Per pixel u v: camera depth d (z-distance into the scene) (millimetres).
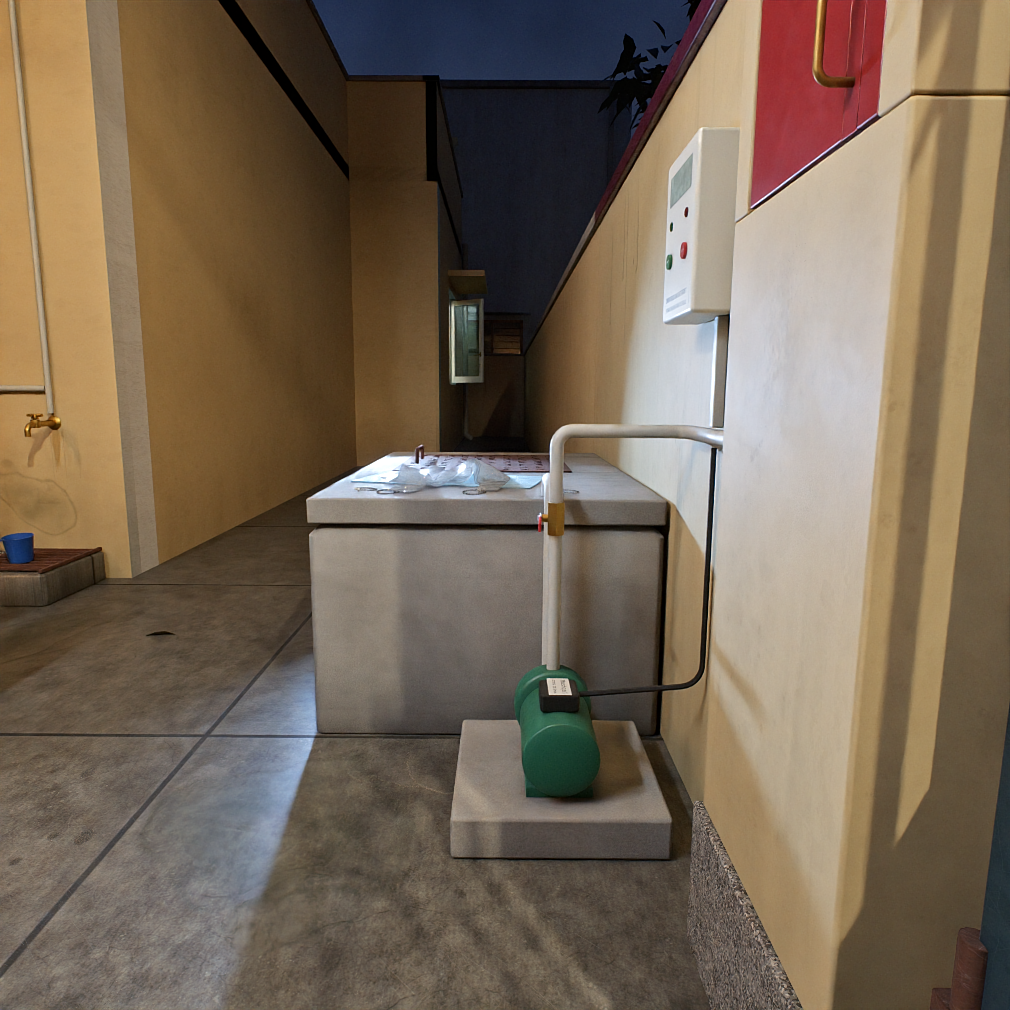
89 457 2840
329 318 6202
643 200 1833
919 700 546
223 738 1571
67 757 1486
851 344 556
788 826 672
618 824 1154
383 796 1349
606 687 1570
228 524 3944
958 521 523
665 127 1587
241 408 4130
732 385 844
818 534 612
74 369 2785
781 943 688
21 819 1271
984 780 556
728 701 852
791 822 666
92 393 2799
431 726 1587
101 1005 887
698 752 1292
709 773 928
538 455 2498
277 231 4766
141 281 2982
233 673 1934
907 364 505
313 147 5650
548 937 1002
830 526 590
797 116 666
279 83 4790
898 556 528
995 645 538
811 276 629
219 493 3816
